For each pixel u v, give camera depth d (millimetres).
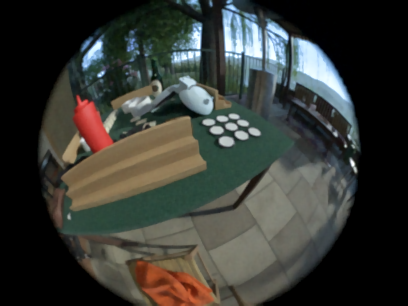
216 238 568
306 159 916
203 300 103
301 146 1079
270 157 197
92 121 117
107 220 119
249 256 435
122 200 150
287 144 221
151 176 171
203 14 1065
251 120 300
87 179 139
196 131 269
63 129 461
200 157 194
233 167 189
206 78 2721
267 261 364
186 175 176
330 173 669
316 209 486
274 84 974
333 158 814
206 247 528
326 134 1320
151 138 171
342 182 457
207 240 563
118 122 381
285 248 386
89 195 136
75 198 120
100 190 148
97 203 129
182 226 640
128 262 206
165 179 161
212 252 499
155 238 567
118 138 287
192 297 116
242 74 1746
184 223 655
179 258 259
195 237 582
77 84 1170
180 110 368
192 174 181
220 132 255
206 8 762
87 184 125
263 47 702
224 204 736
